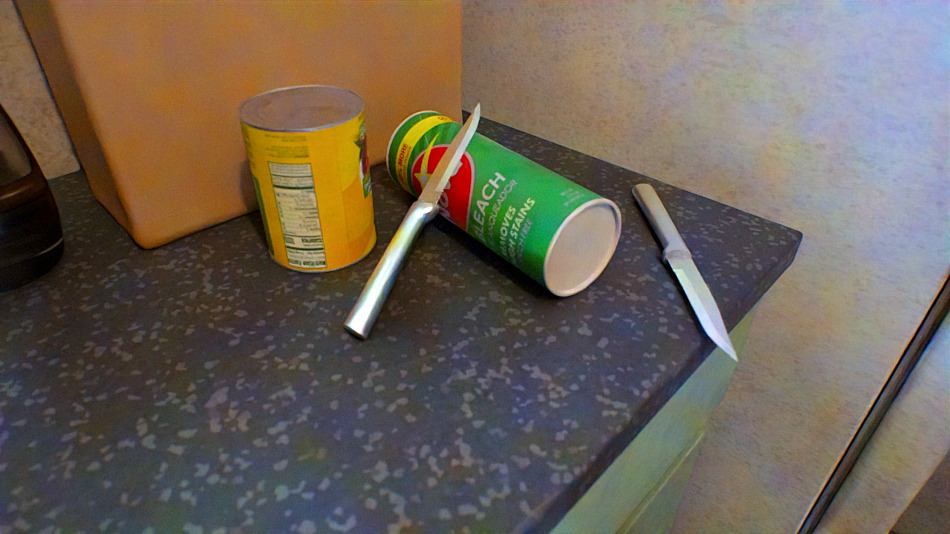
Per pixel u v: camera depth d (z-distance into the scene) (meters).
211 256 0.418
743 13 0.443
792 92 0.443
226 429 0.297
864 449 0.533
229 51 0.402
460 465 0.280
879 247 0.446
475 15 0.620
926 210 0.416
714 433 0.634
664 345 0.347
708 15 0.461
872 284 0.461
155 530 0.253
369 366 0.332
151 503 0.264
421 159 0.431
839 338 0.497
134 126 0.382
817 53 0.421
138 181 0.397
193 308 0.372
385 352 0.341
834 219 0.460
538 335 0.354
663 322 0.364
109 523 0.256
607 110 0.559
